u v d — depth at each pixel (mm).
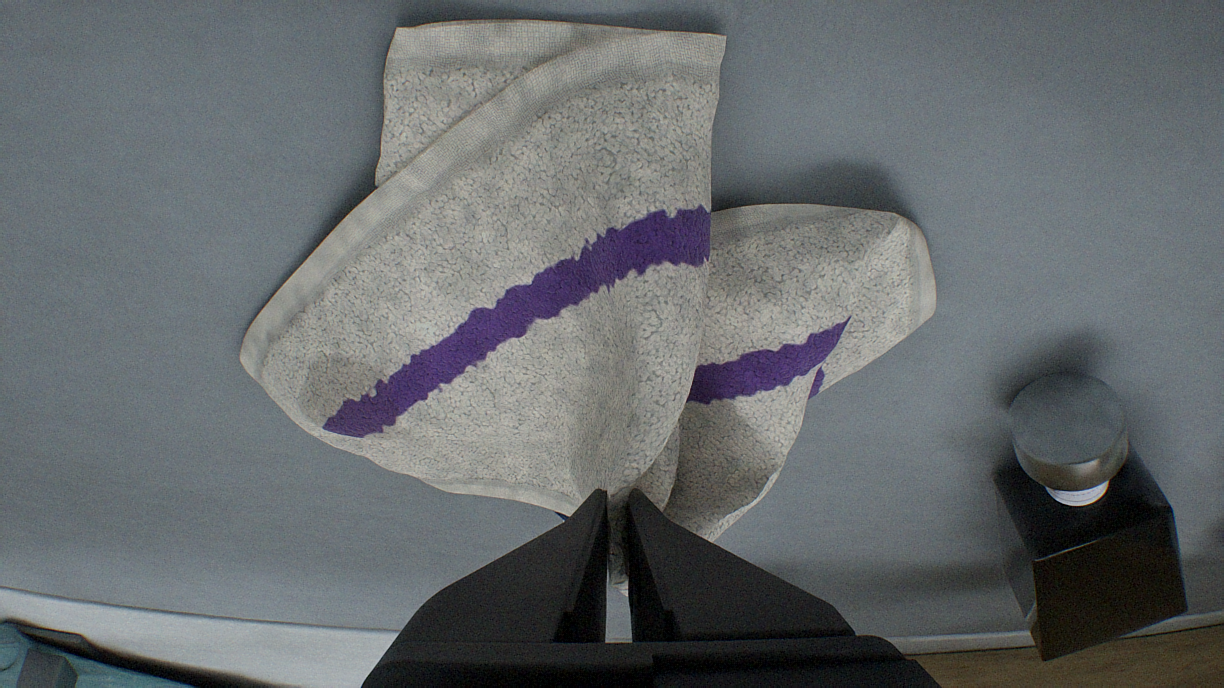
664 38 138
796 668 67
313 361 185
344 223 164
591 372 170
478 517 286
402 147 149
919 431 258
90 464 245
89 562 306
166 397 218
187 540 291
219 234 172
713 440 185
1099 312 215
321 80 144
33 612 356
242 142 154
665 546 106
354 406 184
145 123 147
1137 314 216
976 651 479
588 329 163
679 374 139
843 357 192
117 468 248
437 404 182
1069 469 215
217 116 148
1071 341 225
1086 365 235
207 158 156
